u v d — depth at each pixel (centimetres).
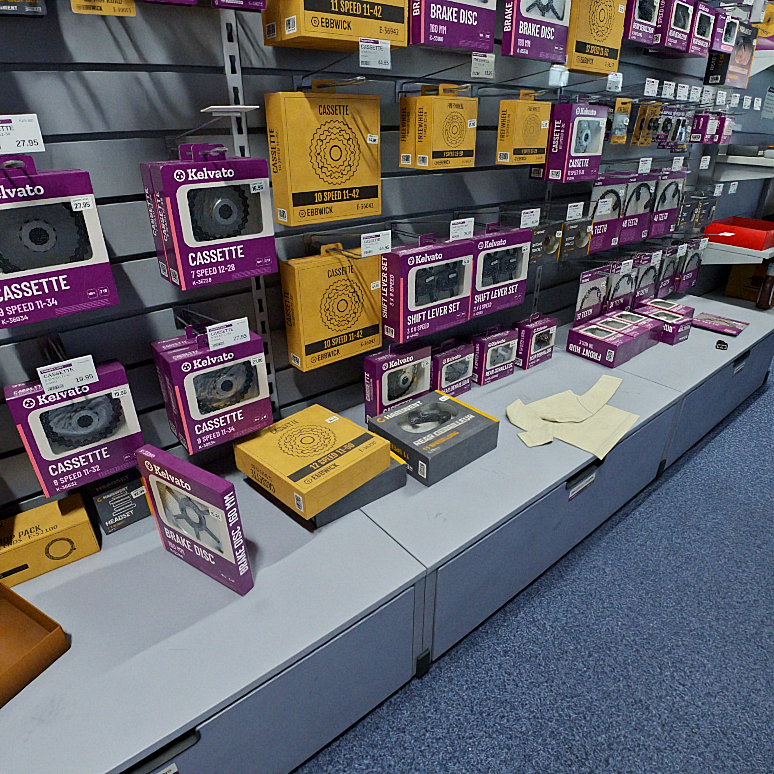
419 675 98.6
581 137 129.2
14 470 88.0
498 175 138.9
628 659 103.5
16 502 91.2
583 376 150.8
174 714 63.6
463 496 102.6
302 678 74.8
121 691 66.2
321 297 103.4
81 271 68.5
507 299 135.0
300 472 90.4
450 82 118.8
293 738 79.4
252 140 93.9
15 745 59.2
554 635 109.2
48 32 69.2
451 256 114.7
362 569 85.8
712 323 187.9
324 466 91.9
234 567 77.7
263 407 97.3
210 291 99.7
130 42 76.1
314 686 77.6
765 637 106.6
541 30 105.8
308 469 91.2
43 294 66.6
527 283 165.6
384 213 119.4
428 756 87.5
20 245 64.3
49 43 69.8
